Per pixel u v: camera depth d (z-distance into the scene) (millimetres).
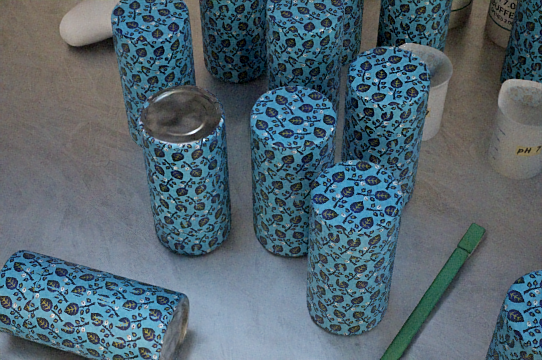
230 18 882
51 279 729
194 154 723
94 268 813
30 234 836
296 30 791
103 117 920
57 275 731
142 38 788
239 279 805
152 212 807
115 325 710
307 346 765
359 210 676
